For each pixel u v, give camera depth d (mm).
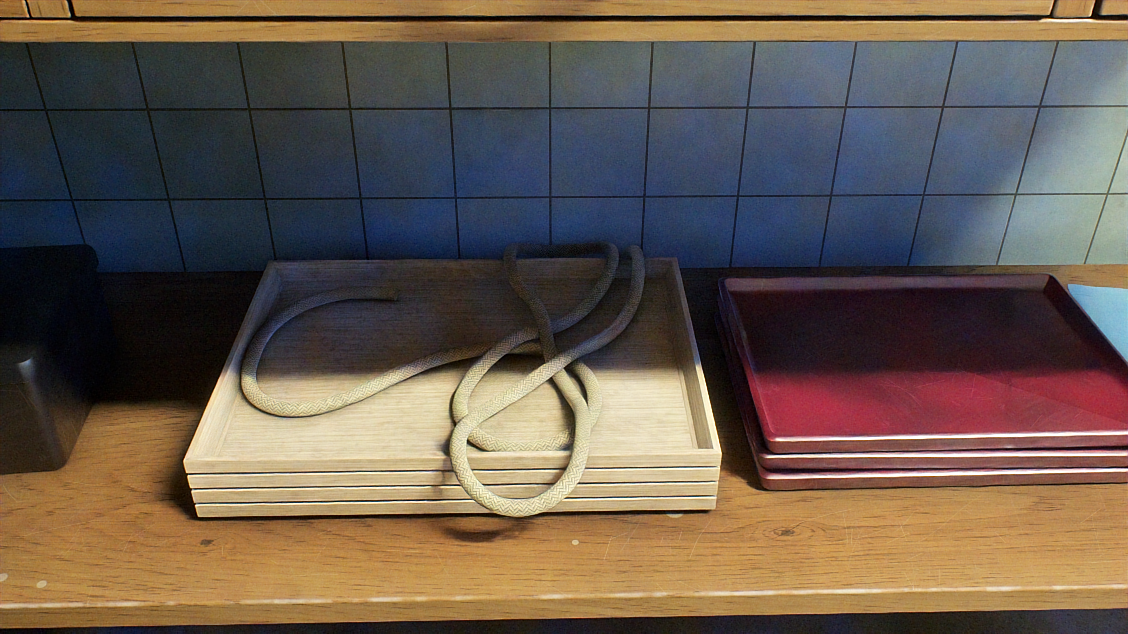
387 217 1092
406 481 766
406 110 1026
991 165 1079
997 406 841
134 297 1052
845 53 1007
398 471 762
